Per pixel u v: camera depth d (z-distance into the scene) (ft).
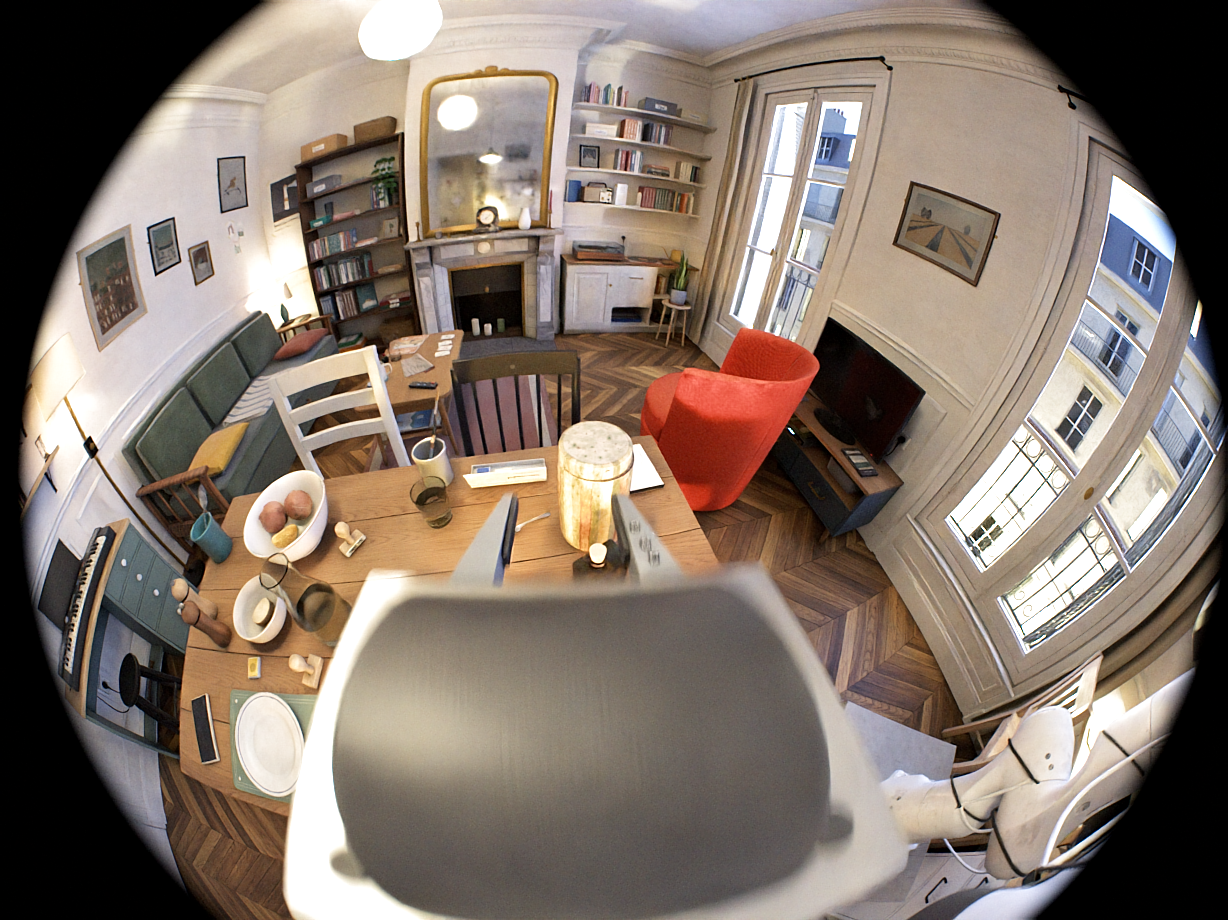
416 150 4.873
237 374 4.370
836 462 5.062
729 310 8.924
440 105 4.111
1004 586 2.859
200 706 0.698
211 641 1.065
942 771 1.096
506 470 2.240
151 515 2.173
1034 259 1.529
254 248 4.501
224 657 1.052
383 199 5.431
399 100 3.926
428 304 7.823
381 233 6.772
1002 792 0.356
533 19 2.520
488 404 7.239
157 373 2.172
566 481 1.760
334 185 4.662
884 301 4.327
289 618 1.444
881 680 3.714
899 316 4.139
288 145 3.125
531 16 2.406
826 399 5.446
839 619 4.472
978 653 3.071
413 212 6.136
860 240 4.307
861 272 4.568
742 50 3.390
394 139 4.634
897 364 4.447
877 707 3.419
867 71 1.899
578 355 9.263
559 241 8.135
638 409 7.656
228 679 0.972
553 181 6.768
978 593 3.289
